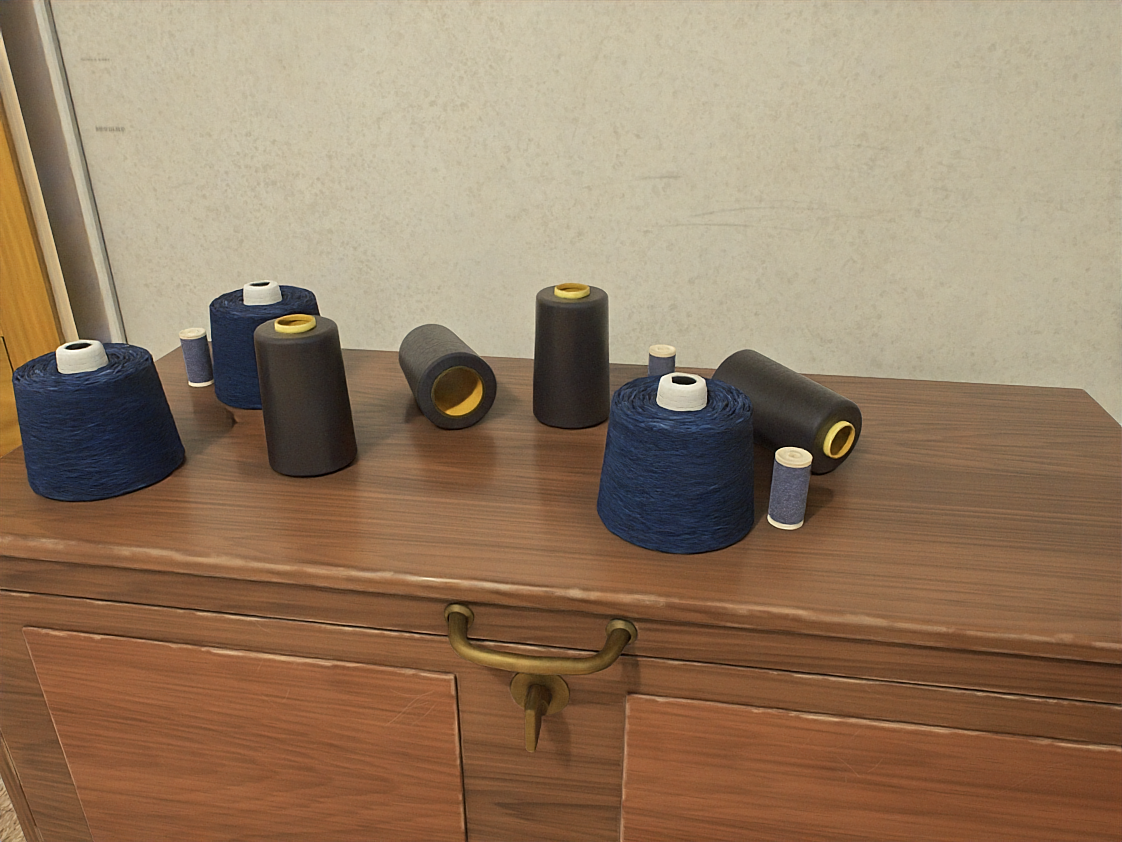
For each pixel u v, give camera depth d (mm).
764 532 604
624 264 930
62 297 1086
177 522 619
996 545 589
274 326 659
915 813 581
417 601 576
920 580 552
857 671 543
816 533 603
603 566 567
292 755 654
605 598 541
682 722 579
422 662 598
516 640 576
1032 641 505
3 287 919
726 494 571
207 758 671
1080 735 537
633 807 620
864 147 842
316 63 890
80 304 1042
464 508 635
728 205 886
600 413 760
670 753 592
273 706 634
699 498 565
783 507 601
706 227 899
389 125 906
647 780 607
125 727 671
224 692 636
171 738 668
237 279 1010
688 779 600
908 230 868
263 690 629
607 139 877
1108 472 683
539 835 654
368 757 642
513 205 921
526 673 527
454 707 606
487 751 625
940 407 799
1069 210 837
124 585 612
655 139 870
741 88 837
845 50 809
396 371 884
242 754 662
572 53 848
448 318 989
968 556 577
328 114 911
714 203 887
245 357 778
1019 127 813
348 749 641
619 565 568
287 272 996
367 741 635
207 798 692
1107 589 543
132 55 917
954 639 513
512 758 624
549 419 757
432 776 639
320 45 882
